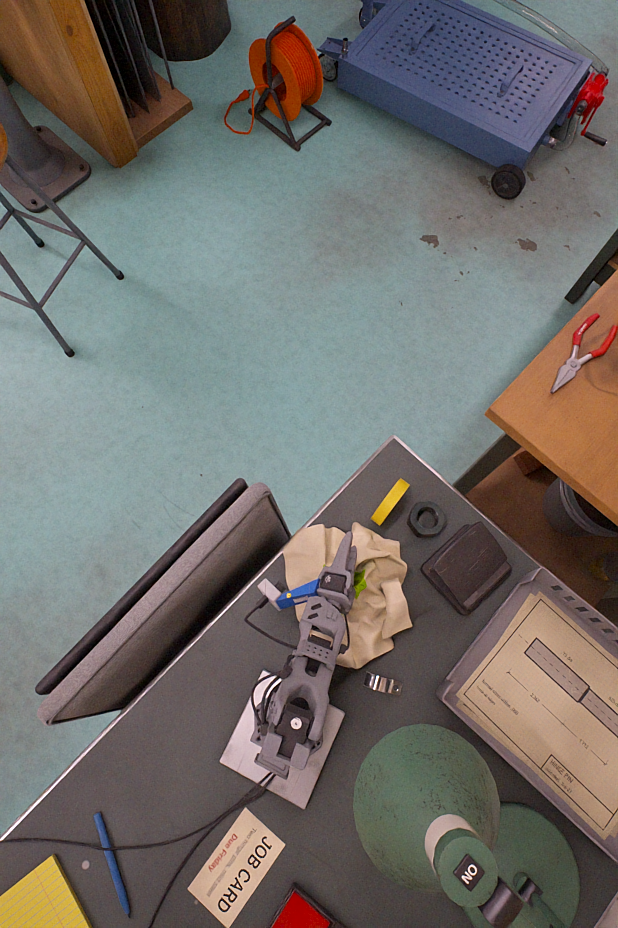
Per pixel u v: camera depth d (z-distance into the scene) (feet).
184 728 2.607
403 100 6.442
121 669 2.389
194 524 2.491
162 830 2.479
